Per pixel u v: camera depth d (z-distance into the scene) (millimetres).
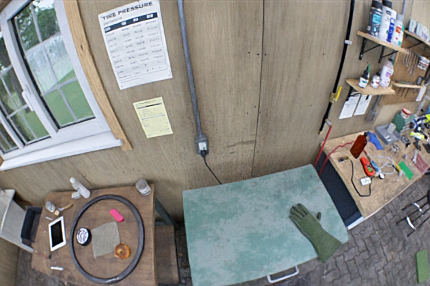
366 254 1145
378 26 488
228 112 857
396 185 803
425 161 872
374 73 813
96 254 702
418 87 862
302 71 758
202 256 686
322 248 633
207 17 535
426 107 1306
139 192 1041
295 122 991
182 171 1106
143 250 765
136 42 539
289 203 855
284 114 932
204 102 793
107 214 911
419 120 902
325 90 860
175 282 1059
